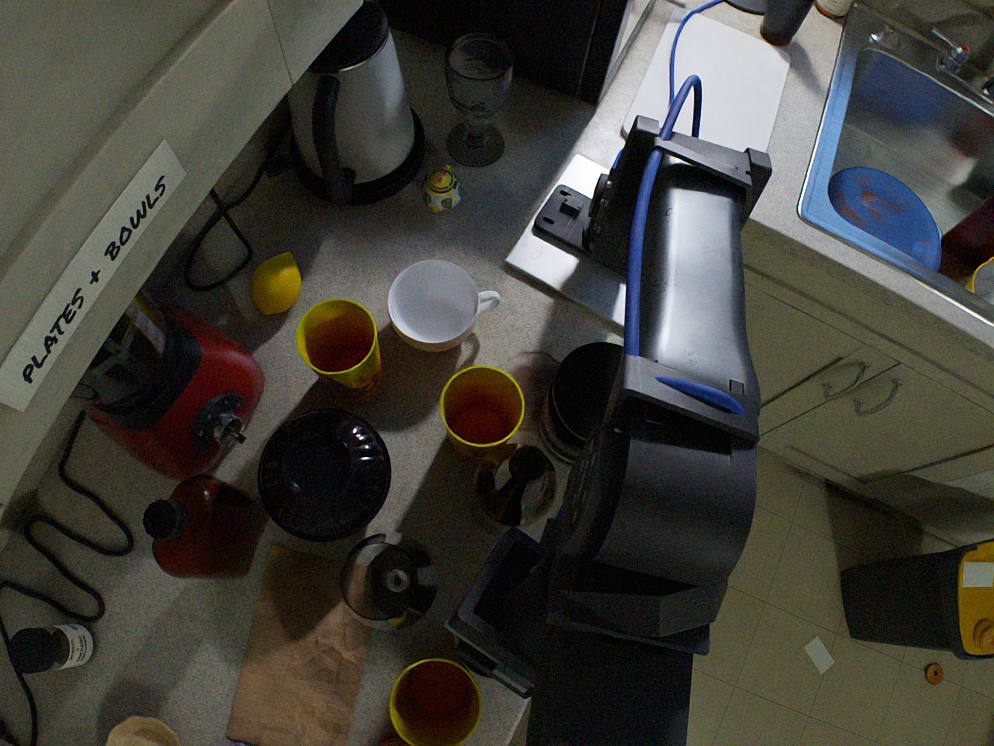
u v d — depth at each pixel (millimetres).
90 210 214
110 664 611
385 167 771
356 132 700
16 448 225
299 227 790
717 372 255
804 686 1501
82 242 218
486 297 711
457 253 793
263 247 778
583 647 248
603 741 224
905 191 1090
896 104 1061
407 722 544
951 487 1300
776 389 1303
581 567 256
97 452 682
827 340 1048
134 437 575
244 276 764
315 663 631
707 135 873
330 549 671
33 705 582
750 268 986
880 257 839
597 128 873
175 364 570
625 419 246
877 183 1095
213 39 233
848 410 1220
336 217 798
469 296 738
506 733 624
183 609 637
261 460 637
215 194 641
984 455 1109
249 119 284
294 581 656
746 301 1063
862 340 999
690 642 240
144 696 604
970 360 910
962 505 1350
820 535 1631
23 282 197
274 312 724
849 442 1357
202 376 599
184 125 243
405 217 805
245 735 600
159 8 206
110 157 212
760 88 914
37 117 180
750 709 1477
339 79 627
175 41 223
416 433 718
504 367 750
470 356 752
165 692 608
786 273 958
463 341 757
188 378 585
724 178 339
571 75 832
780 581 1585
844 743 1457
